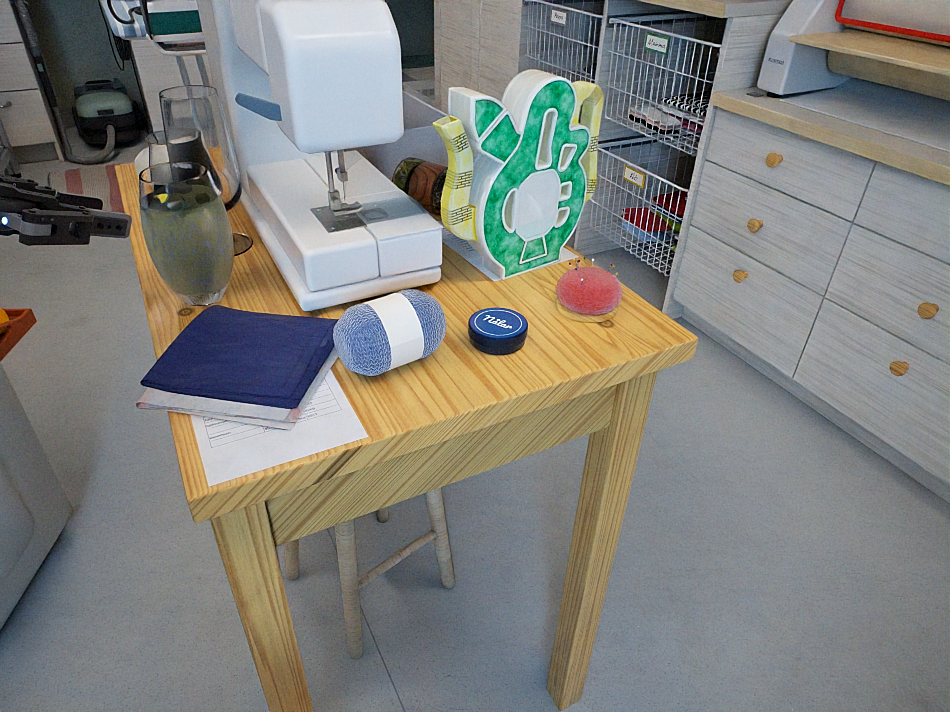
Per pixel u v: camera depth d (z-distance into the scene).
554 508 1.445
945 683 1.140
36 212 0.493
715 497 1.482
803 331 1.642
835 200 1.478
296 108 0.573
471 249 0.822
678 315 2.104
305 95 0.568
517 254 0.752
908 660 1.173
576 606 0.928
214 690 1.104
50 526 1.278
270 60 0.600
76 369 1.821
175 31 1.211
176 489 1.468
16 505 1.172
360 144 0.616
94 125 3.197
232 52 0.742
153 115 3.210
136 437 1.603
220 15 0.718
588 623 0.956
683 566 1.328
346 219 0.700
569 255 0.814
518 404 0.593
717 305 1.879
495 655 1.165
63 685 1.106
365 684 1.118
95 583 1.268
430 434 0.561
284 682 0.687
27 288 2.176
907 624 1.231
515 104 0.670
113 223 0.569
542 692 1.113
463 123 0.641
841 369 1.573
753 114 1.583
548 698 1.105
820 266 1.554
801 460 1.585
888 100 1.571
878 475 1.549
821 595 1.279
